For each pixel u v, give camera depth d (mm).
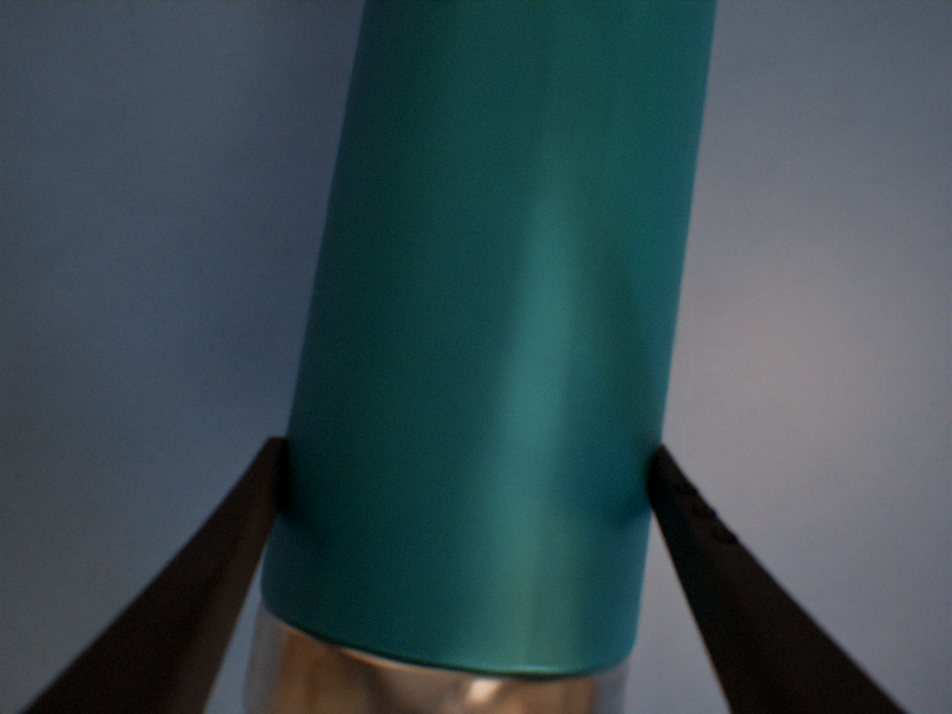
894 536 240
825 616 242
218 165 233
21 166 234
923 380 237
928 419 238
